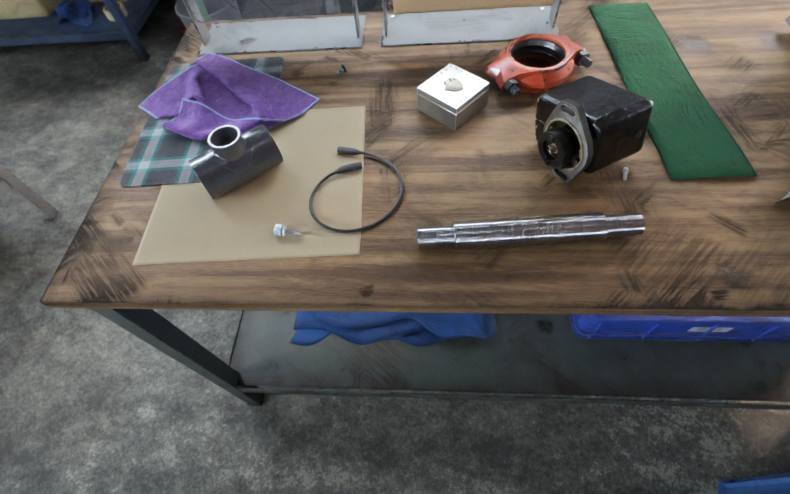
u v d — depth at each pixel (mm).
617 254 589
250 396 1221
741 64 784
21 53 2559
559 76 755
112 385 1373
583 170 622
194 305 605
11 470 1256
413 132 756
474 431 1211
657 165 670
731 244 583
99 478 1224
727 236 590
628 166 673
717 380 1042
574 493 1110
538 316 1169
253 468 1205
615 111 583
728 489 1066
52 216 1787
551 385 1067
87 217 708
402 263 609
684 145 676
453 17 941
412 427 1230
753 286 548
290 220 669
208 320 1473
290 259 629
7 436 1311
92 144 2041
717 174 640
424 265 605
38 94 2308
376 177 704
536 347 1123
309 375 1132
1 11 2395
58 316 1532
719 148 667
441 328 1140
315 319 1218
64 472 1241
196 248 654
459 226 588
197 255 647
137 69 2362
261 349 1183
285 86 855
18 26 2386
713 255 576
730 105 728
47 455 1271
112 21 2330
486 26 911
